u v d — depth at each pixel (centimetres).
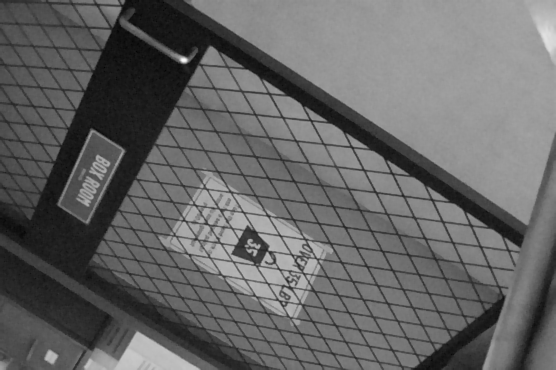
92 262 233.5
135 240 244.1
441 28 229.4
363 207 286.0
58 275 237.2
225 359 230.0
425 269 283.0
